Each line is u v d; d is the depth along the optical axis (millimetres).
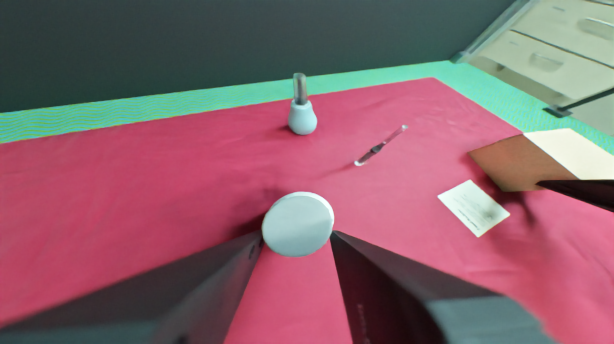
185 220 183
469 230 212
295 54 318
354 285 60
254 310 147
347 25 299
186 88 305
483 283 179
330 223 85
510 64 1088
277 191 215
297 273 166
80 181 195
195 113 280
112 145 228
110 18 189
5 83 210
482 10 381
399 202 224
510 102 423
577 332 163
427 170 262
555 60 926
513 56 1061
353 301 59
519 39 1010
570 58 881
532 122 379
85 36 195
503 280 183
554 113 402
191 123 266
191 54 254
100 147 224
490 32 452
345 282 69
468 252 196
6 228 162
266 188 215
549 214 239
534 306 172
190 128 260
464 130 333
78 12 176
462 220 218
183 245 170
